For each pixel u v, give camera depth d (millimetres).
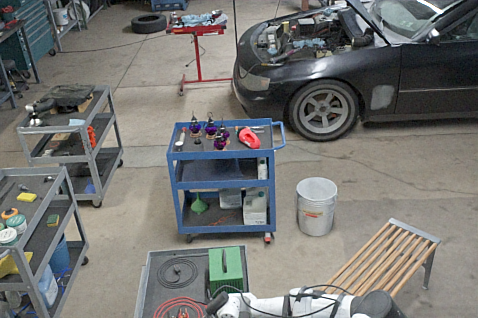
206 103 5974
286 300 1622
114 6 10533
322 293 1595
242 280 2144
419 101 4638
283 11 9270
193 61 7272
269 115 4827
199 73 6297
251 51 5059
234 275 2147
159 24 8612
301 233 3804
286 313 1608
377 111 4727
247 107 4893
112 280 3510
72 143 4187
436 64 4435
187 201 4038
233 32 8358
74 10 8872
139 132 5442
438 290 3225
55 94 4067
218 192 4038
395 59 4444
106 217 4151
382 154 4703
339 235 3754
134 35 8607
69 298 3390
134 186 4526
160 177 4626
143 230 3969
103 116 4613
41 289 3060
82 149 4127
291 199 4189
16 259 2631
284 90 4630
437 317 3042
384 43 4598
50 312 3116
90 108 4157
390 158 4633
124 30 8916
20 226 2741
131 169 4785
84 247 3559
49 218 3280
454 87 4532
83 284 3496
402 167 4489
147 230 3965
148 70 7080
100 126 4474
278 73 4617
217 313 1670
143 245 3811
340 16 5560
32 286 2743
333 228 3828
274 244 3717
